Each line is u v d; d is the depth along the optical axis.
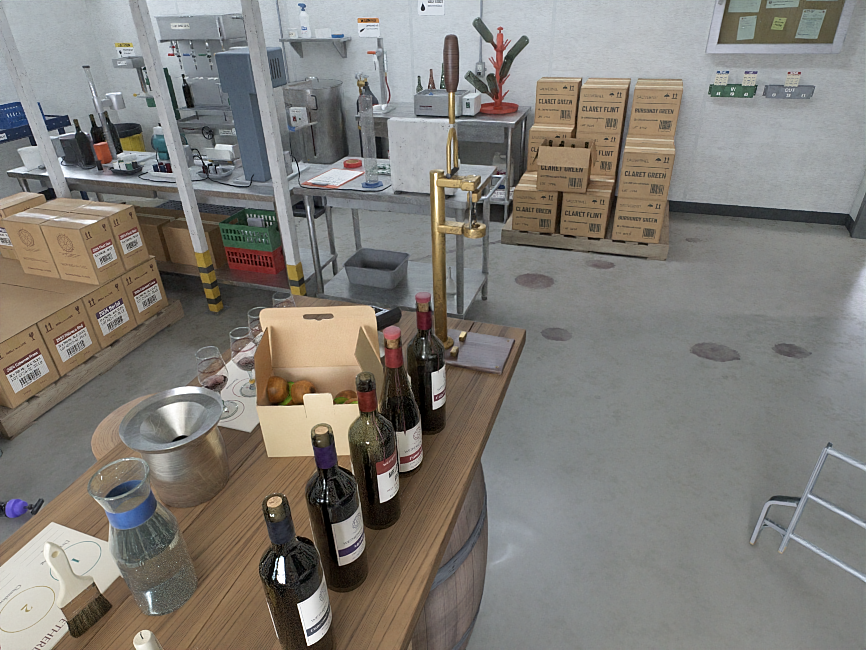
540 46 4.686
